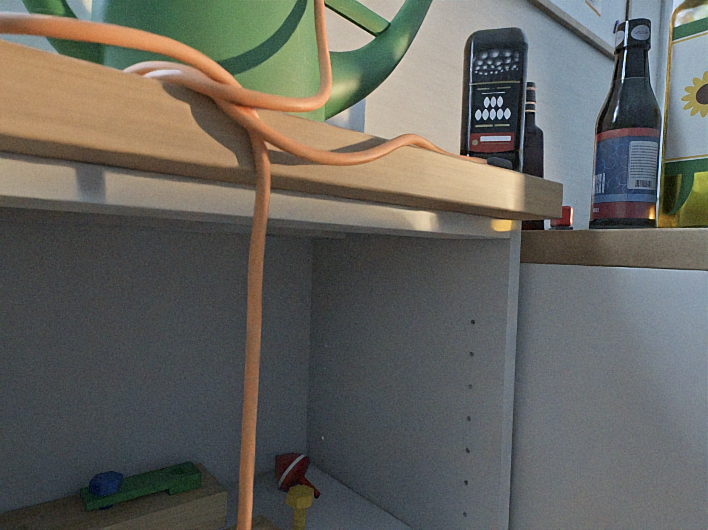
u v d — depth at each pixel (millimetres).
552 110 1125
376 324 574
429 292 511
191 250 564
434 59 850
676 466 365
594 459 411
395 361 549
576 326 424
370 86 373
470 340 470
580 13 1175
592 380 413
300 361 672
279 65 281
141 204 229
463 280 477
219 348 592
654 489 377
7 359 455
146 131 192
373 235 580
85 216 426
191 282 566
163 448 553
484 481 457
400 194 289
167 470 518
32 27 158
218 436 597
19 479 466
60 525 439
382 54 377
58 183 207
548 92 1109
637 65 451
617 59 464
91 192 215
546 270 445
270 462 648
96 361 504
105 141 183
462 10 894
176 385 560
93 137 180
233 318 603
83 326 494
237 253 602
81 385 496
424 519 514
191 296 566
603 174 459
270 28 276
